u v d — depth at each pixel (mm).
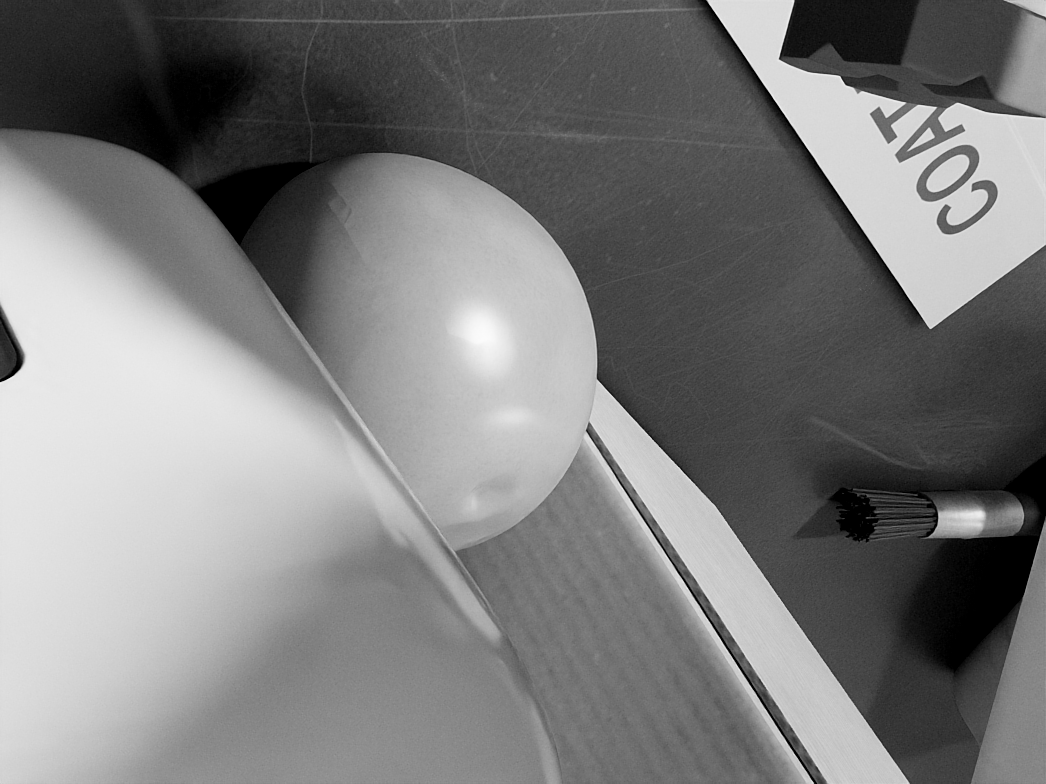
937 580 373
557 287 197
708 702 191
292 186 208
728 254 270
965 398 326
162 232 109
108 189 113
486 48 222
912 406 321
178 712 70
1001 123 269
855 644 380
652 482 233
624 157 246
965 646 402
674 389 289
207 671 72
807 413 309
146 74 205
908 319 301
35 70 199
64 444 84
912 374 313
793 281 281
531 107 232
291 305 193
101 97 205
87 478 82
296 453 88
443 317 187
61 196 110
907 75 139
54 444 84
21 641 71
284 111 217
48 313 96
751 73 244
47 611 73
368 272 189
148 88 207
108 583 75
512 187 241
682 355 283
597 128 240
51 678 70
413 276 188
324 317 190
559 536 213
